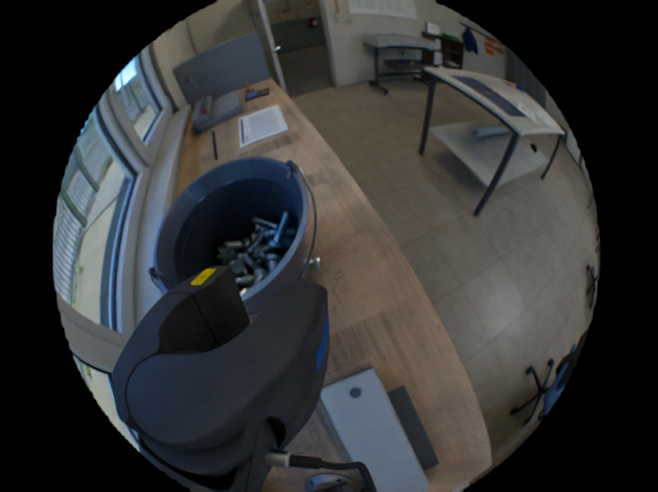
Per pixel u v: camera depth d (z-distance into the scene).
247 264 0.508
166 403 0.053
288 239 0.500
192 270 0.436
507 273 1.318
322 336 0.116
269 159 0.411
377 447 0.293
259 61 1.120
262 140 0.829
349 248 0.560
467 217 1.570
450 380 0.386
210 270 0.135
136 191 0.551
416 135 2.083
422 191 1.729
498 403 0.915
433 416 0.355
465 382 0.376
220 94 1.220
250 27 1.545
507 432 0.743
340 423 0.326
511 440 0.661
